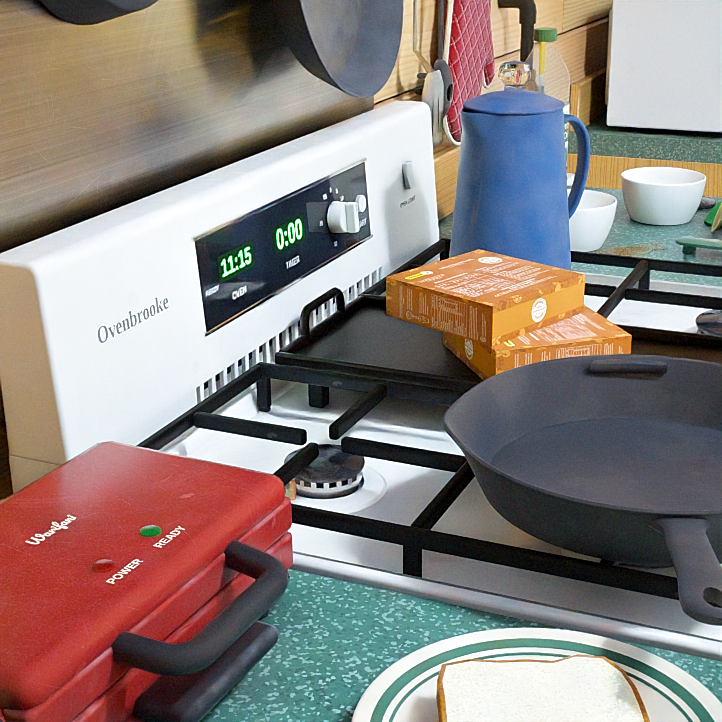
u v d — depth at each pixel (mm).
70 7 972
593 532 797
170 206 1052
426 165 1536
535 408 999
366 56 1417
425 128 1527
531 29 1942
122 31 1072
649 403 1015
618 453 953
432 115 1660
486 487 860
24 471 960
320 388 1174
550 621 813
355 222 1296
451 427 899
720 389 995
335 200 1312
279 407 1187
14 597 666
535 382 1003
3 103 948
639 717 659
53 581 681
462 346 1166
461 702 672
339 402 1196
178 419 1042
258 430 1031
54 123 1005
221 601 749
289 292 1236
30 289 900
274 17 1308
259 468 1063
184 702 676
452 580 887
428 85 1583
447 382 1107
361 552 926
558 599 861
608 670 700
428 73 1585
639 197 1731
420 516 876
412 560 863
